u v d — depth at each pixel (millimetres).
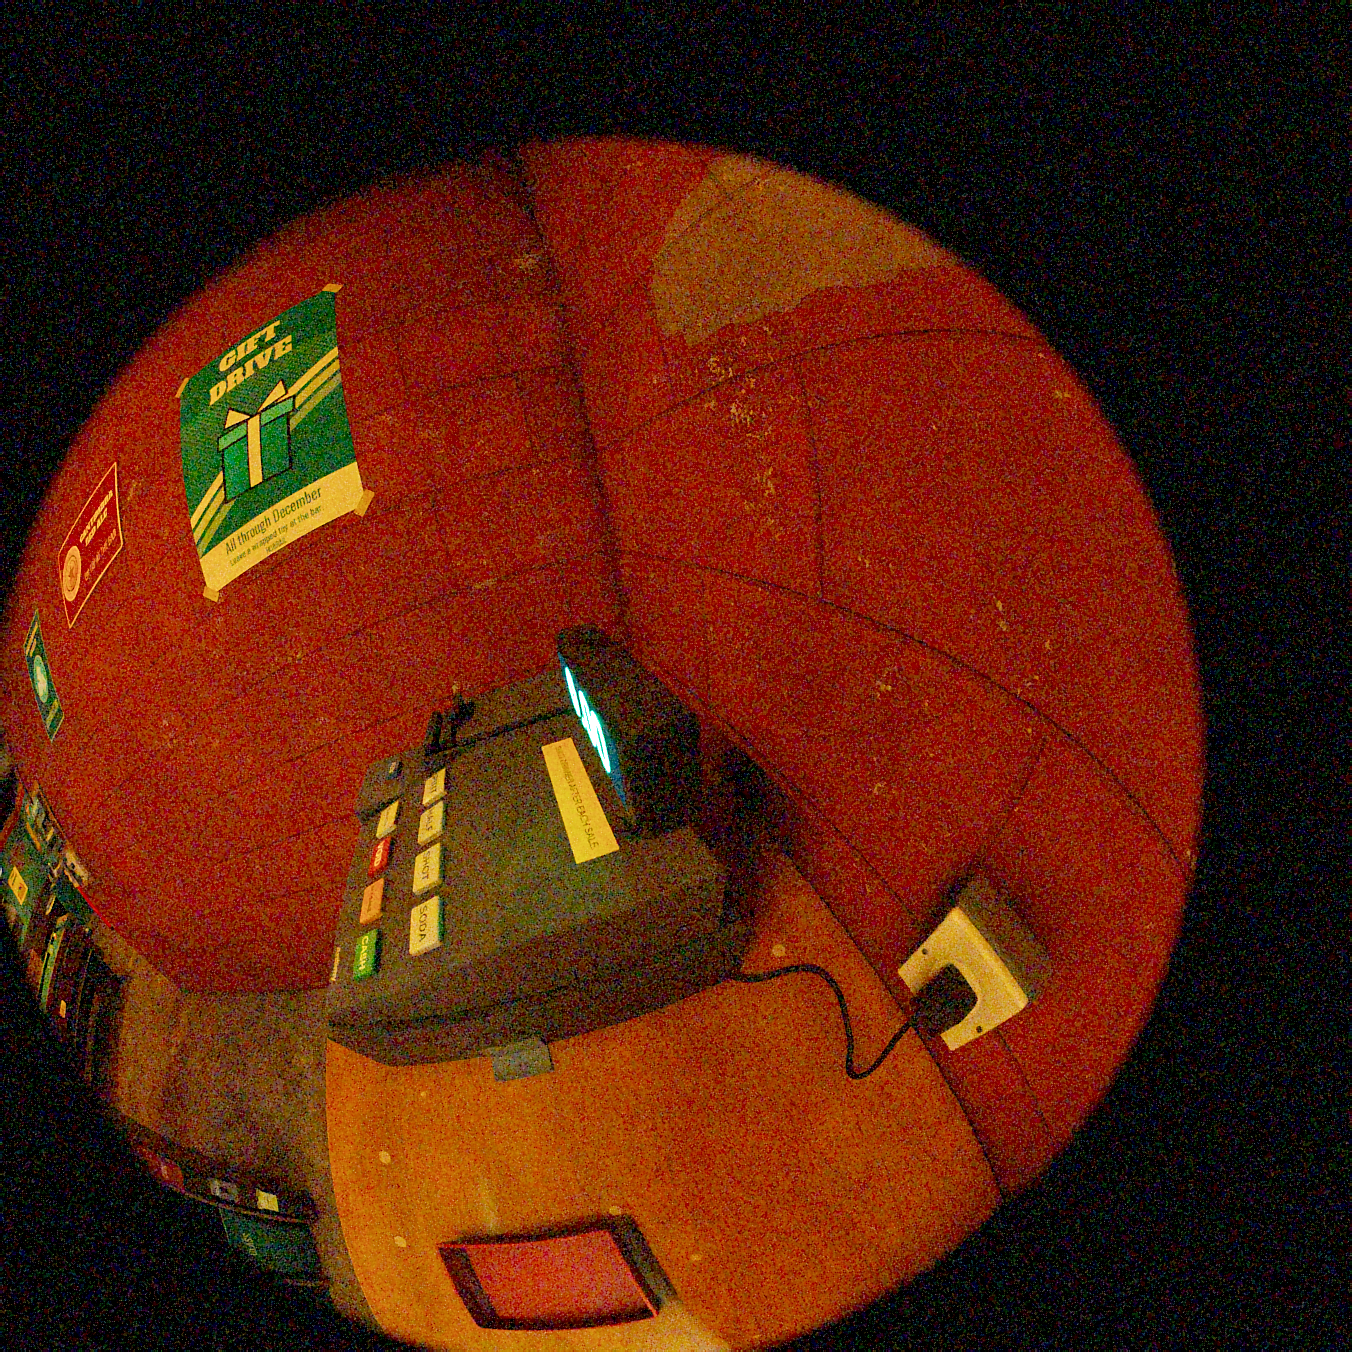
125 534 248
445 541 606
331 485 471
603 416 482
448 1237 118
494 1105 249
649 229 113
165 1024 777
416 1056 265
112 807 508
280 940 1003
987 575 111
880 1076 190
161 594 393
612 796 294
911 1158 103
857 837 293
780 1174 151
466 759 390
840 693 273
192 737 584
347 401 386
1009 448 55
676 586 507
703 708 562
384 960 234
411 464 506
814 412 166
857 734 266
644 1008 300
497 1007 247
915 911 225
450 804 342
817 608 266
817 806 348
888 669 214
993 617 117
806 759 348
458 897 249
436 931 226
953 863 182
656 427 365
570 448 570
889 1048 161
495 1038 265
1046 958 77
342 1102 233
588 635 240
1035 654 96
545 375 471
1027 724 111
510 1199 165
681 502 400
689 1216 138
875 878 275
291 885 895
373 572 591
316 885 922
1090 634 55
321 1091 805
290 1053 918
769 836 455
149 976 1024
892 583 183
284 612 560
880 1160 120
